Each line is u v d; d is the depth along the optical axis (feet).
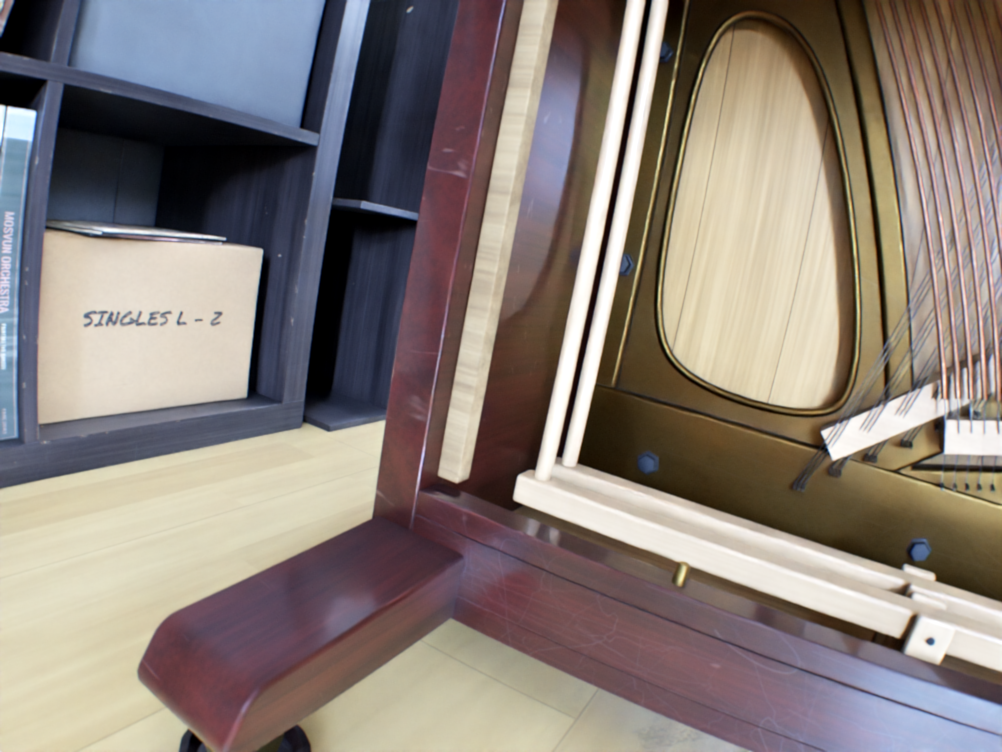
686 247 1.766
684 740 1.225
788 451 1.585
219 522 1.814
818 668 0.886
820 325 1.596
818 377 1.614
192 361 2.370
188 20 1.816
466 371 1.240
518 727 1.208
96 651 1.129
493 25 1.050
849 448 1.463
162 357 2.243
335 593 1.020
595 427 1.870
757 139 1.615
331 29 2.345
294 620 0.929
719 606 0.974
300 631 0.906
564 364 1.300
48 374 1.855
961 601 1.040
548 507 1.337
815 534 1.564
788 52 1.527
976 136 1.301
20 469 1.693
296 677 0.834
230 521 1.837
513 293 1.380
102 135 2.736
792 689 0.910
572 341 1.288
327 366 3.497
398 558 1.165
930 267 1.280
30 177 1.520
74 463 1.868
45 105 1.458
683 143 1.650
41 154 1.500
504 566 1.171
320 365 3.525
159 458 2.168
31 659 1.039
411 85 3.208
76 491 1.767
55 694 0.976
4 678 0.963
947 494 1.371
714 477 1.699
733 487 1.673
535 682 1.370
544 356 1.625
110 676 1.073
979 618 1.019
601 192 1.216
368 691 1.237
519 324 1.448
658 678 1.032
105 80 1.589
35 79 1.430
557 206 1.452
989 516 1.314
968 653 0.914
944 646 0.915
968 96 1.292
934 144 1.365
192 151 2.893
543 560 1.126
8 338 1.614
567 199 1.489
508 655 1.459
